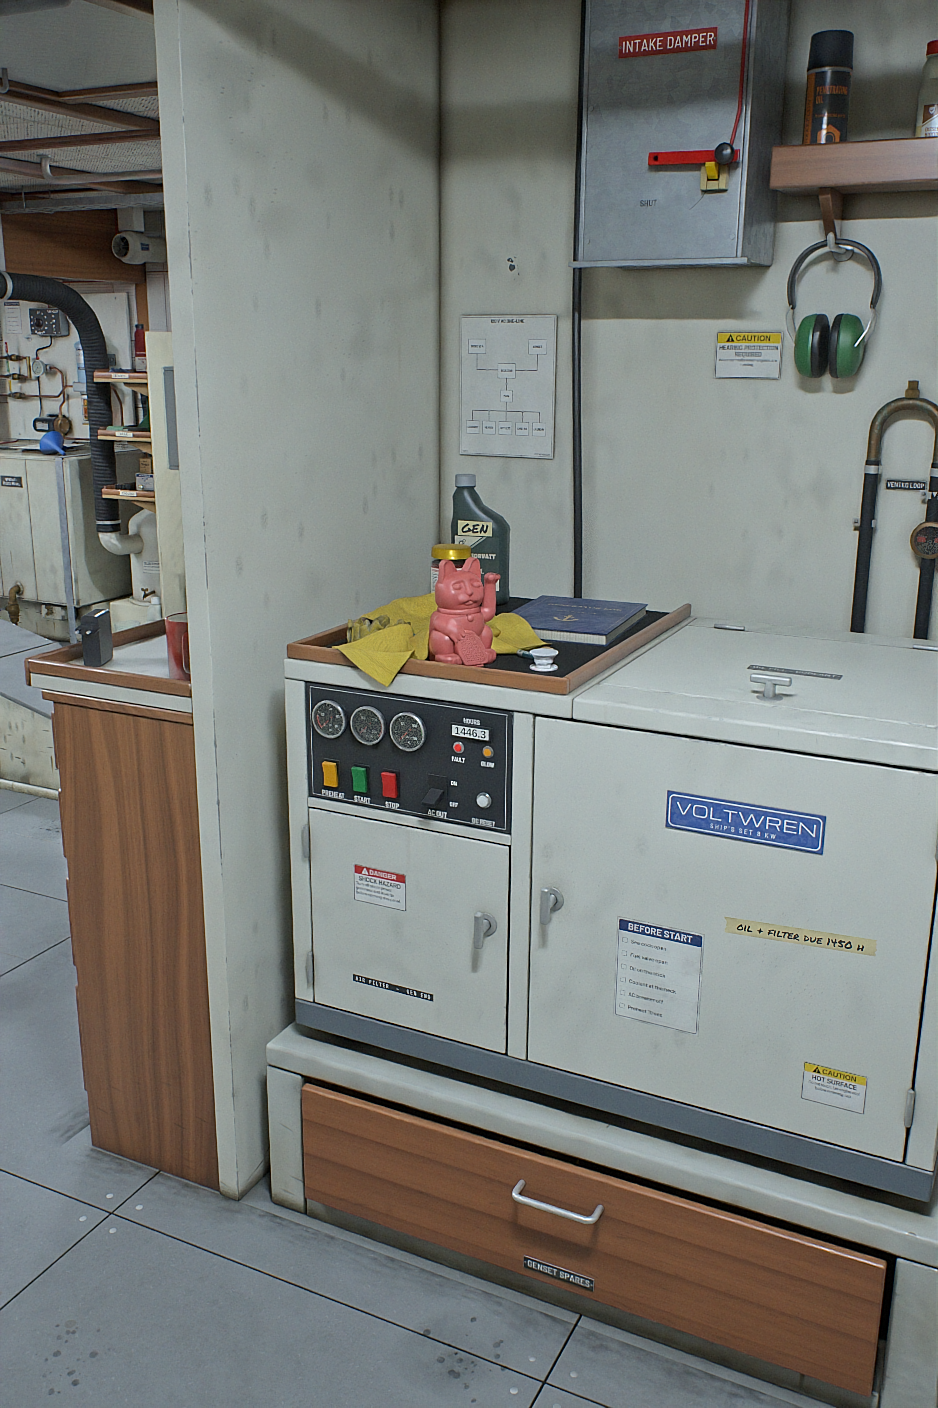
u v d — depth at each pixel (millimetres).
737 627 2019
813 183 1832
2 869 3372
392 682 1746
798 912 1559
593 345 2186
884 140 1778
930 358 1951
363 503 2144
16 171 4081
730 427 2115
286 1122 2005
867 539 2015
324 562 2057
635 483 2213
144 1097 2120
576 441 2201
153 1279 1898
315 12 1844
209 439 1749
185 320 1693
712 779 1568
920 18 1845
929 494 1959
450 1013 1842
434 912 1810
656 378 2151
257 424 1845
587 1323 1818
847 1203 1622
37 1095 2360
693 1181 1689
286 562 1958
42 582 5778
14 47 2533
